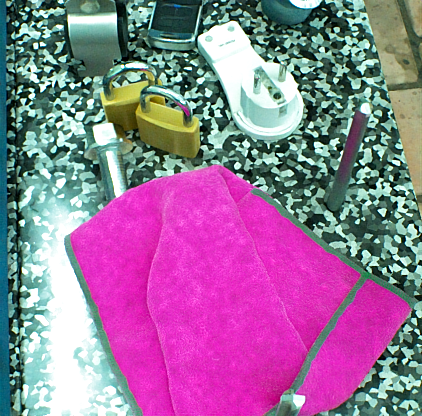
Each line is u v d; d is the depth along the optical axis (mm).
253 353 430
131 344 445
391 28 1720
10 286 468
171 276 440
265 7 545
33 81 532
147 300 441
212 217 449
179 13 542
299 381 412
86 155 486
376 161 501
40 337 455
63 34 548
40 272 472
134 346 443
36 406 437
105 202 492
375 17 1734
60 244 480
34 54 541
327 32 546
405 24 1727
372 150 505
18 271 474
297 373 423
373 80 528
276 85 491
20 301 465
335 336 436
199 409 426
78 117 519
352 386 428
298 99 515
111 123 482
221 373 434
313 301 450
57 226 485
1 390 420
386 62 1681
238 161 503
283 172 499
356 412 433
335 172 498
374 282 451
